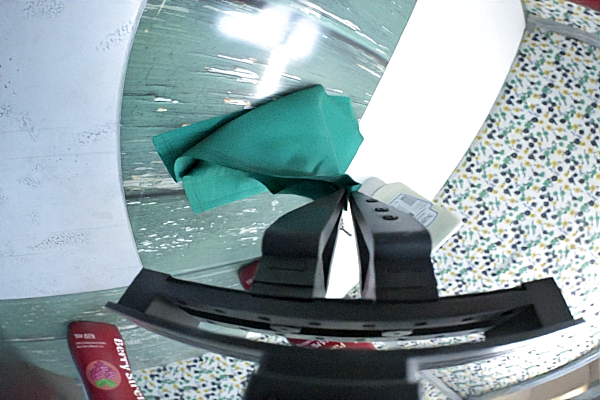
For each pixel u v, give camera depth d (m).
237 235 0.250
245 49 0.123
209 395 0.429
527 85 0.388
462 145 0.496
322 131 0.167
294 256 0.073
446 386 0.556
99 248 0.135
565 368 0.228
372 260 0.070
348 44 0.158
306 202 0.281
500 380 0.402
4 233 0.072
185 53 0.104
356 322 0.053
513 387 0.339
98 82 0.076
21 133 0.060
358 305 0.056
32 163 0.073
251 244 0.277
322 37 0.142
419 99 0.265
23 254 0.088
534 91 0.378
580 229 0.328
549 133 0.377
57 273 0.117
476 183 0.558
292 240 0.073
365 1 0.130
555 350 0.298
